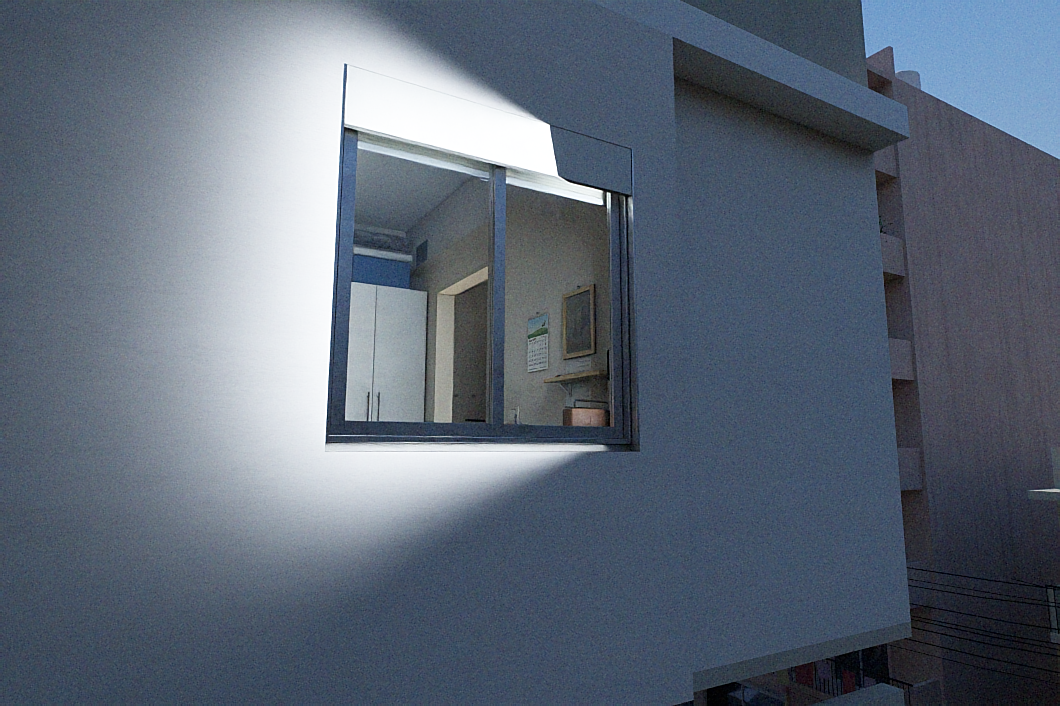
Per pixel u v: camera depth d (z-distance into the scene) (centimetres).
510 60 240.6
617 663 231.2
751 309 324.5
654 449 252.2
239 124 188.4
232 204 184.6
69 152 166.1
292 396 186.3
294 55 199.2
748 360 318.7
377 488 195.5
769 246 337.8
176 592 165.9
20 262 158.1
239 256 183.8
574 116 252.9
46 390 157.5
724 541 295.4
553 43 252.1
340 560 187.4
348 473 191.6
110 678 156.8
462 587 205.2
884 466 364.7
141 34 178.2
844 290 366.4
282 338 187.0
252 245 186.0
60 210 163.6
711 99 329.1
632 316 257.2
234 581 172.9
